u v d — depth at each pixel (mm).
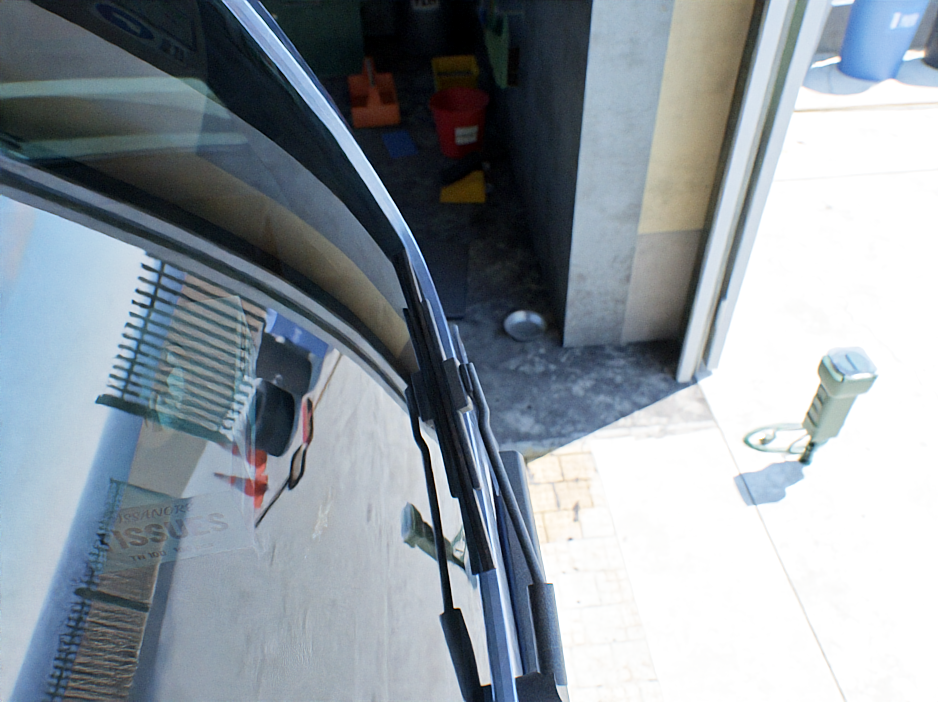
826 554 1915
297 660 478
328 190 756
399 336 956
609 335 2499
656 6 1767
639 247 2256
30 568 555
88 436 555
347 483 606
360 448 619
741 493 2061
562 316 2485
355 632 512
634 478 2107
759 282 2755
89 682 491
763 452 2165
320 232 972
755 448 2167
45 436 651
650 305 2424
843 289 2713
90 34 4158
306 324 755
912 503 2023
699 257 2272
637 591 1850
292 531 573
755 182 1937
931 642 1738
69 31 4131
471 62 3925
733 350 2488
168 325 648
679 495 2060
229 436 552
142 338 636
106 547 530
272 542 566
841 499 2038
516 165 3277
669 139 2014
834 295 2689
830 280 2754
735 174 1867
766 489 2069
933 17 4248
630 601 1832
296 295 791
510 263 2879
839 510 2012
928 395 2316
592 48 1821
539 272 2834
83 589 541
